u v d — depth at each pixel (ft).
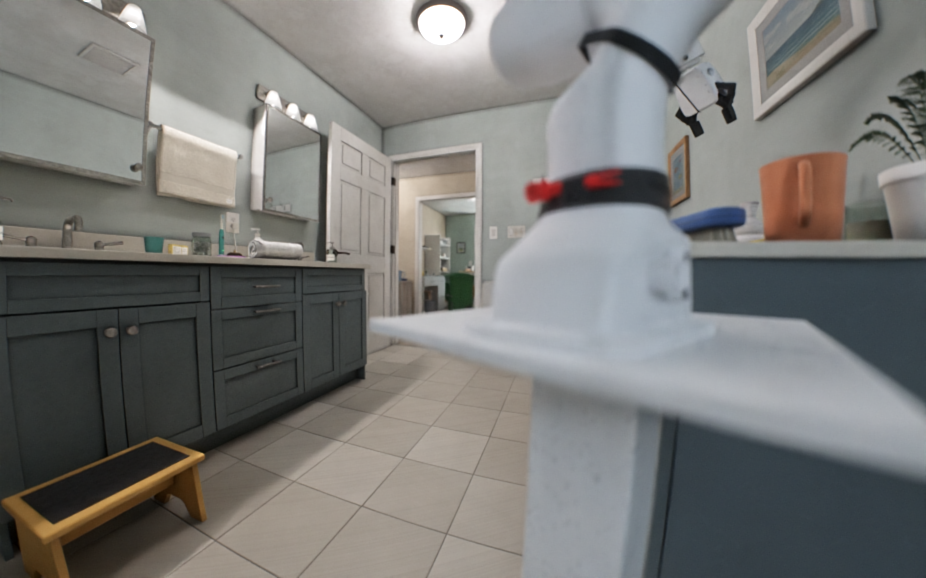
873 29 1.596
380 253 10.031
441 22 5.680
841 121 1.929
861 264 1.076
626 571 0.825
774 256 1.167
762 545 1.203
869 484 1.060
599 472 0.836
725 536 1.258
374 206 9.636
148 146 4.355
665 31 0.750
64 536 1.995
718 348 0.604
